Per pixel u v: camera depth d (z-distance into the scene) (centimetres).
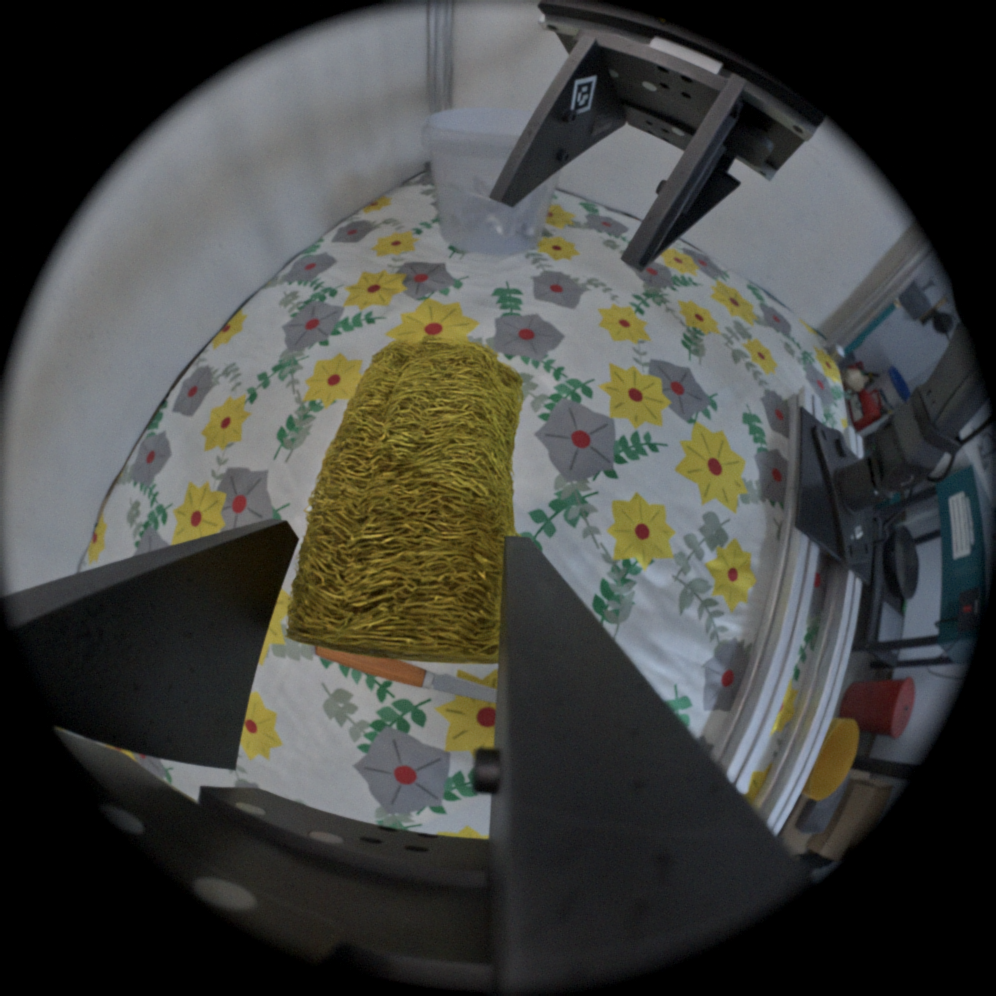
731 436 38.3
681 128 7.7
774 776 23.8
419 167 55.4
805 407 36.7
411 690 28.0
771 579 32.8
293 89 20.4
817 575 33.2
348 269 43.8
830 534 30.1
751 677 27.9
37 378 14.1
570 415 37.4
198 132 15.4
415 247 45.9
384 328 40.0
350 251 45.4
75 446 23.0
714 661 29.8
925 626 82.5
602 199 53.8
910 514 119.9
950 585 55.2
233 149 21.8
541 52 27.1
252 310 41.0
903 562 107.6
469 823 23.9
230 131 19.2
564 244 48.1
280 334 39.4
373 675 28.2
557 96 5.8
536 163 8.2
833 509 31.1
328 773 24.5
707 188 9.0
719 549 33.7
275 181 31.6
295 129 26.7
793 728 26.0
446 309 41.4
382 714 27.1
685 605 31.6
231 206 28.1
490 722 27.5
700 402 39.5
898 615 95.6
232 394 36.2
